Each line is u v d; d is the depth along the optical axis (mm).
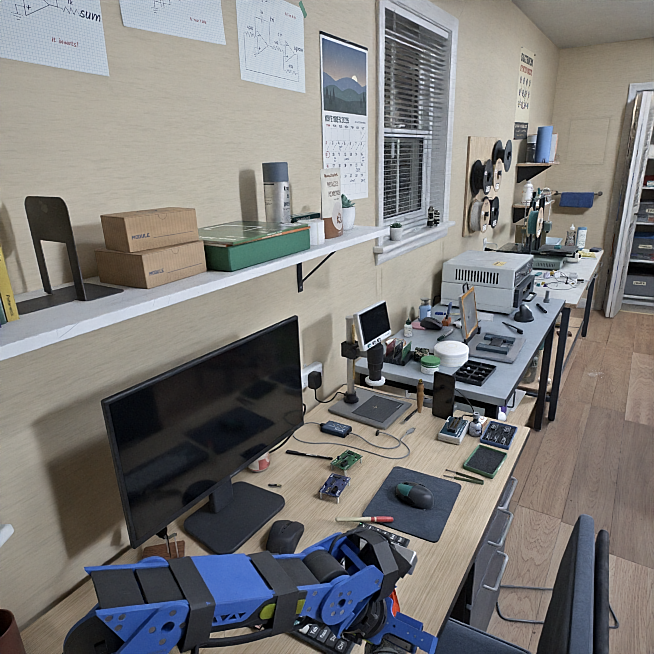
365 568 567
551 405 2928
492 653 1132
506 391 1639
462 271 2442
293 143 1421
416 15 1972
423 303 2315
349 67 1601
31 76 811
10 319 697
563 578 871
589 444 2714
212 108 1146
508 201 3723
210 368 1017
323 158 1554
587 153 4611
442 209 2541
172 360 1162
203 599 448
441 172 2485
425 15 2003
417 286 2415
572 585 806
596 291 4920
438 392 1579
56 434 945
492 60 2862
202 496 1062
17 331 655
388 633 662
